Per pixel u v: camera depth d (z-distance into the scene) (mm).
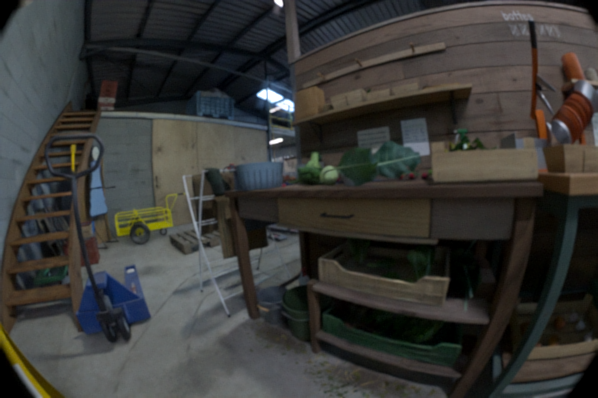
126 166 3246
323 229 711
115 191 3047
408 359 516
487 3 466
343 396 512
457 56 728
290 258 2169
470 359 344
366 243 833
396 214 533
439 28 745
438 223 455
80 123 2083
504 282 304
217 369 661
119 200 3116
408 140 1008
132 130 3304
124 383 380
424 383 466
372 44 1047
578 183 123
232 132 5336
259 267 1957
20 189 649
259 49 6198
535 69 326
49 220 1217
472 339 476
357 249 843
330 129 1341
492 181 336
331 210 679
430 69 853
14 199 548
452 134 843
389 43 973
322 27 5108
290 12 1421
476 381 344
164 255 2227
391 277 689
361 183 636
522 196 269
